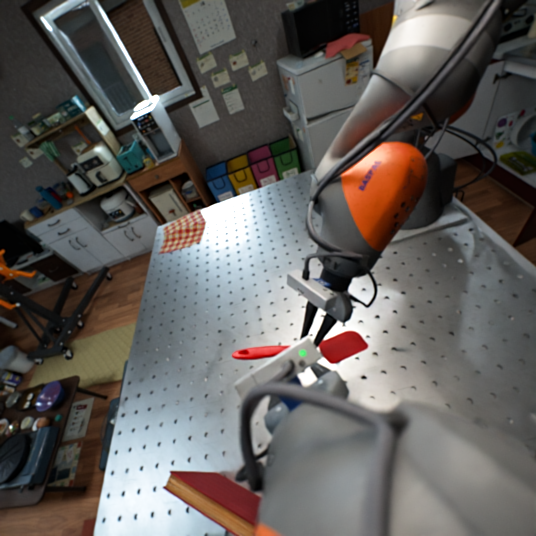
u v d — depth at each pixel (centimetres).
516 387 53.2
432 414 10.6
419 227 85.1
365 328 72.3
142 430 75.0
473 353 59.7
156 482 65.0
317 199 41.2
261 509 13.7
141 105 210.9
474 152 199.3
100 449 167.2
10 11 167.5
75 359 227.3
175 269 117.4
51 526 146.3
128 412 80.2
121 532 60.3
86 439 175.1
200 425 70.6
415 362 62.8
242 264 104.9
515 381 53.8
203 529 55.8
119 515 62.8
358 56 162.2
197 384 78.6
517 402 51.5
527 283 64.9
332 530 8.7
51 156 221.8
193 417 72.6
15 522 154.2
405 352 65.0
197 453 66.3
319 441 14.5
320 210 42.4
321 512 9.4
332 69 165.2
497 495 7.4
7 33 175.7
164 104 226.3
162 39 193.1
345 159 29.4
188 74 210.3
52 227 251.5
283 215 115.9
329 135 197.5
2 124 218.0
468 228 80.9
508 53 148.0
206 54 202.1
